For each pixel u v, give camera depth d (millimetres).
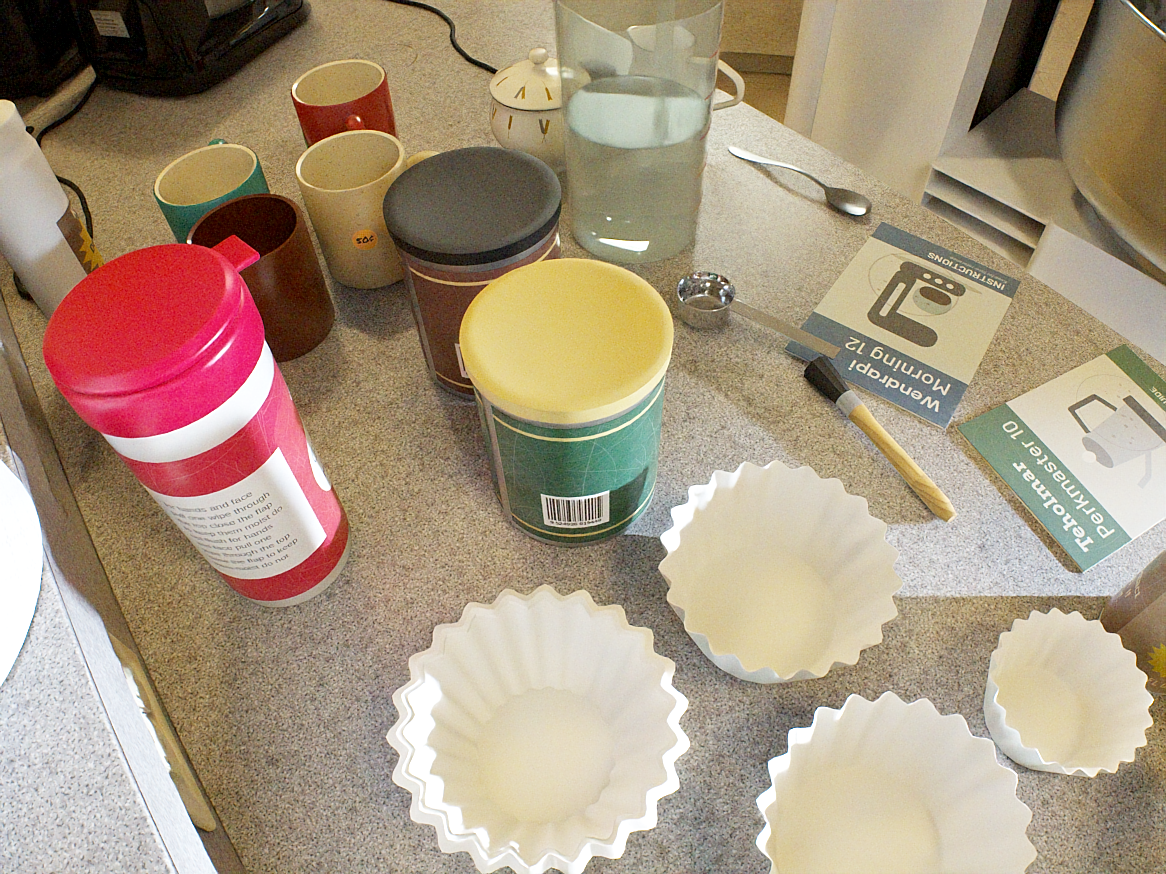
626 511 456
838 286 602
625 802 331
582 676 390
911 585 451
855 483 495
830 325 577
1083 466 496
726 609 445
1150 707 398
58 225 488
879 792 381
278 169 722
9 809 227
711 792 385
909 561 461
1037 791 376
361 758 398
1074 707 401
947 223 653
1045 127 1573
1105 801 370
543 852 304
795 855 364
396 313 596
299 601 447
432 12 921
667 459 510
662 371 383
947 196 1507
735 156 714
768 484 440
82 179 732
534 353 385
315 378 558
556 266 423
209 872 246
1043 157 1501
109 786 233
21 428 359
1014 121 1584
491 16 907
